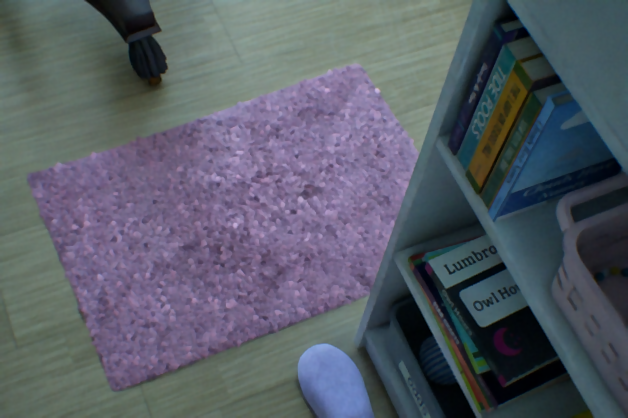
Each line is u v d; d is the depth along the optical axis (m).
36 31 1.619
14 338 1.329
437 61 1.665
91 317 1.349
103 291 1.373
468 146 0.839
